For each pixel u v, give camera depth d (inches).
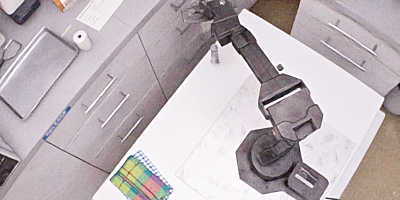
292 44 47.94
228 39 30.57
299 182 39.59
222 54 47.96
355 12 41.96
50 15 43.78
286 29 81.46
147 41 48.83
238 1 69.81
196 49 66.65
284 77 27.46
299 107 26.31
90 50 41.59
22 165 38.02
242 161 42.51
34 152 38.90
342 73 46.22
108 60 41.72
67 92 40.00
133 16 42.76
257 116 44.55
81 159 53.87
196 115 45.42
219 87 46.46
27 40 42.79
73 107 42.53
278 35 48.48
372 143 71.82
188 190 42.48
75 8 43.81
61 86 40.30
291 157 39.46
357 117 44.18
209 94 46.23
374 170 69.96
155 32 49.18
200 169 42.83
